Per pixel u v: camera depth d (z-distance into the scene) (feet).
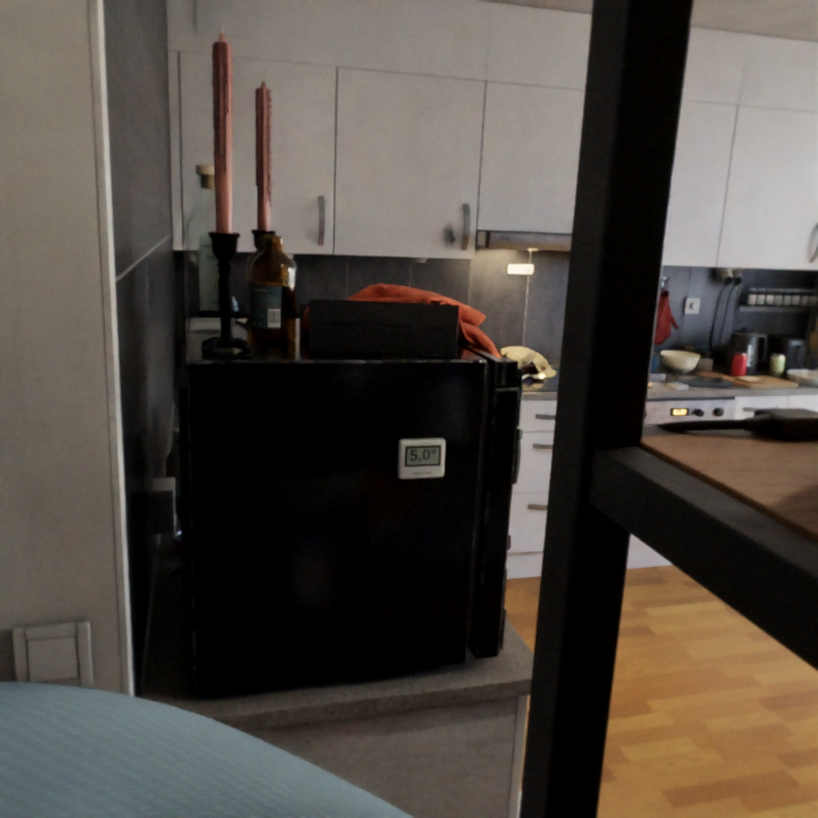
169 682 3.758
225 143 3.243
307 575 3.574
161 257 6.858
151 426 4.965
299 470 3.443
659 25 0.704
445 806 4.055
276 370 3.309
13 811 0.346
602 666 0.862
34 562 2.979
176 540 5.115
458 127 10.462
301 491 3.469
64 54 2.604
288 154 9.980
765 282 13.585
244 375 3.279
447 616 3.821
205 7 9.324
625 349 0.774
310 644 3.662
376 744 3.852
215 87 3.192
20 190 2.666
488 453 3.685
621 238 0.744
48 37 2.580
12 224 2.684
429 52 10.138
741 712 8.604
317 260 11.484
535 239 10.699
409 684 3.827
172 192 9.733
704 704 8.721
